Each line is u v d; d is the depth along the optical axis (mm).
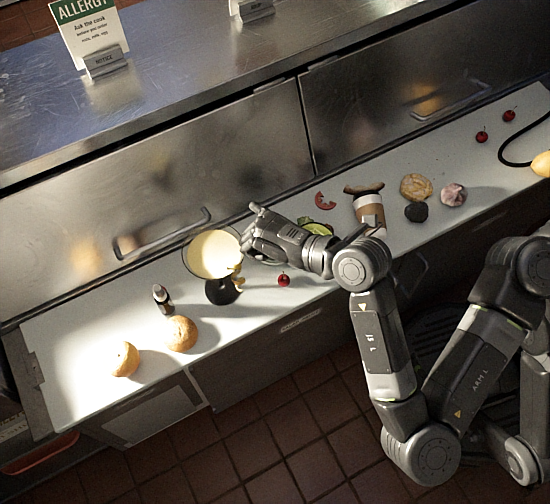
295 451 1899
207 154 1106
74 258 1098
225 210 1197
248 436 1922
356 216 1227
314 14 1108
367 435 1920
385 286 788
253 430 1930
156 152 1055
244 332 1107
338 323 1591
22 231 1022
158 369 1074
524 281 825
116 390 1056
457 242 1512
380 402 812
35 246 1048
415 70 1222
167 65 1048
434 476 805
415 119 1271
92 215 1066
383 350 783
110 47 1024
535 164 1246
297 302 1135
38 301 1114
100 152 1356
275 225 850
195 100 1028
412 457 794
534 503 1818
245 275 1164
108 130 981
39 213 1018
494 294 831
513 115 1325
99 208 1065
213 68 1043
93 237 1092
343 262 771
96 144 994
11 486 1691
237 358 1368
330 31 1086
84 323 1118
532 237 837
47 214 1025
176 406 1607
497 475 1858
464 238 1515
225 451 1900
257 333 1281
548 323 1062
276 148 1170
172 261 1180
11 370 1097
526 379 1206
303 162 1221
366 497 1830
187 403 1639
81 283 1136
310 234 844
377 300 768
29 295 1098
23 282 1077
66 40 970
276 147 1169
